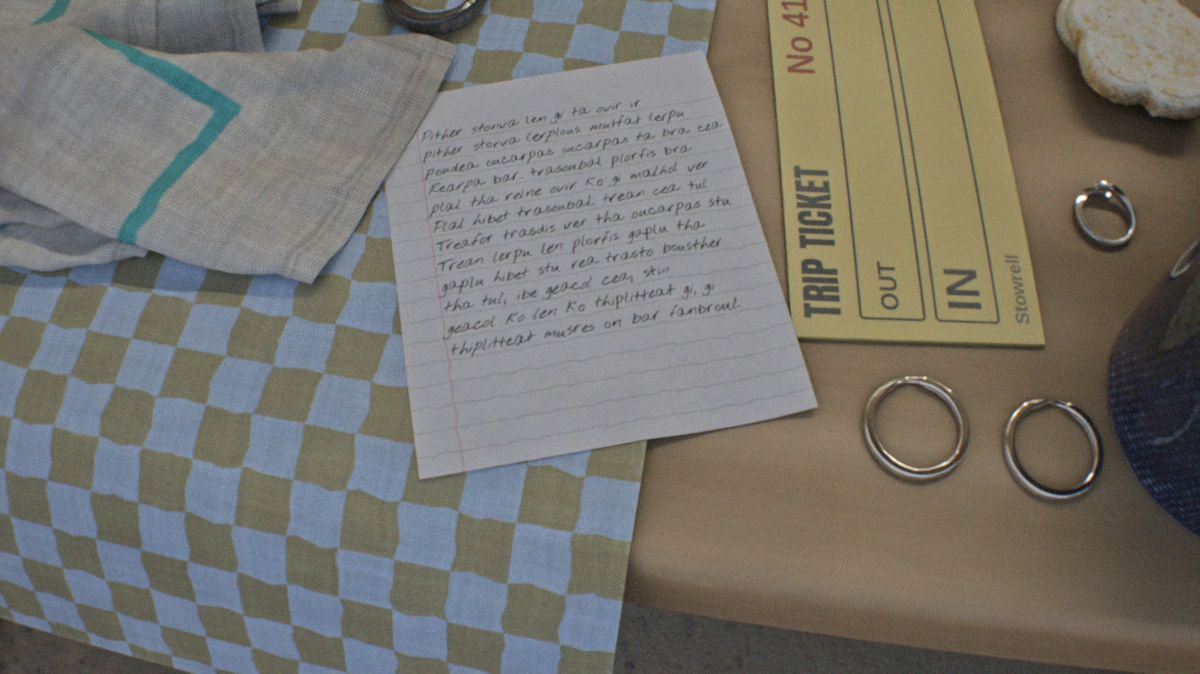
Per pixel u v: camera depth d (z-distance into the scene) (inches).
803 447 10.71
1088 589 9.89
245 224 11.64
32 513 11.04
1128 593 9.84
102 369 11.16
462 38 13.30
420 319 11.38
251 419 10.84
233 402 10.93
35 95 11.58
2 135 11.49
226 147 11.99
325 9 13.64
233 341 11.30
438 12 13.11
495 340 11.24
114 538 10.95
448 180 12.23
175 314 11.49
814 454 10.67
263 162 12.17
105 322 11.46
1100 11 12.69
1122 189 12.15
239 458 10.68
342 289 11.61
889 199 12.02
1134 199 12.08
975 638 10.45
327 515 10.50
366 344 11.25
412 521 10.42
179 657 11.91
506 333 11.28
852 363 11.14
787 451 10.70
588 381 10.99
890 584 10.02
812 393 10.87
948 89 12.80
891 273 11.56
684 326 11.31
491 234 11.87
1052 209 12.02
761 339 11.24
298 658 11.35
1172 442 9.58
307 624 10.97
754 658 48.36
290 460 10.65
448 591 10.41
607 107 12.68
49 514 11.00
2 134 11.49
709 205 12.04
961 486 10.46
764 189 12.20
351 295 11.57
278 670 11.59
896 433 10.75
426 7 13.59
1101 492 10.36
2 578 11.75
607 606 10.20
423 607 10.52
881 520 10.32
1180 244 11.77
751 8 13.56
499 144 12.46
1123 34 12.50
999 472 10.51
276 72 12.30
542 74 12.98
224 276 11.73
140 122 11.90
